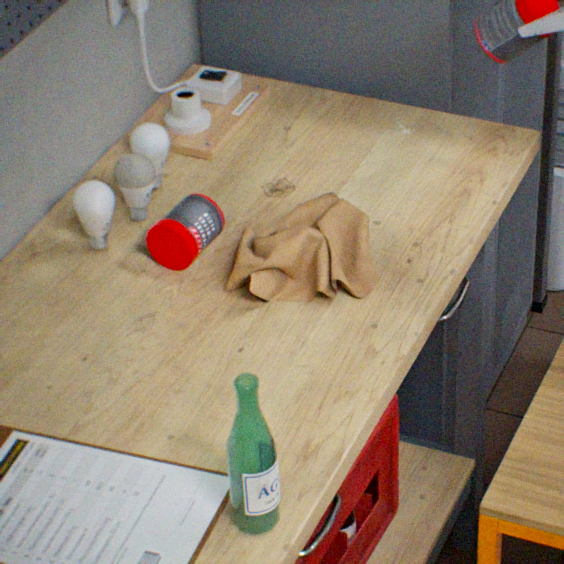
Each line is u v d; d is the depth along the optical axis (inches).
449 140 104.25
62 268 93.32
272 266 90.04
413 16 105.26
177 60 110.08
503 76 119.91
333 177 100.82
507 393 139.88
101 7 98.81
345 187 99.97
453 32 105.96
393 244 95.36
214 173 101.09
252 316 89.99
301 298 91.05
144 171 94.19
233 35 111.03
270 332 88.90
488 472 132.26
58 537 76.53
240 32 110.68
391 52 107.45
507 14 86.78
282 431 82.69
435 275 93.04
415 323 89.61
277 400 84.54
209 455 81.27
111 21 99.95
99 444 81.82
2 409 83.82
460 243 95.49
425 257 94.38
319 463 80.88
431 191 99.70
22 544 76.15
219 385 85.43
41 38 93.13
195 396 84.74
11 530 76.85
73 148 99.46
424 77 107.69
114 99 102.98
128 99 104.74
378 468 108.93
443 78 107.23
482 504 82.69
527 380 141.23
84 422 83.10
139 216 96.36
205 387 85.30
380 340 88.44
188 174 100.99
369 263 91.85
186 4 109.46
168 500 78.53
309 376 86.05
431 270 93.41
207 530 77.05
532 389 140.31
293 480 79.93
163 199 98.83
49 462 80.51
